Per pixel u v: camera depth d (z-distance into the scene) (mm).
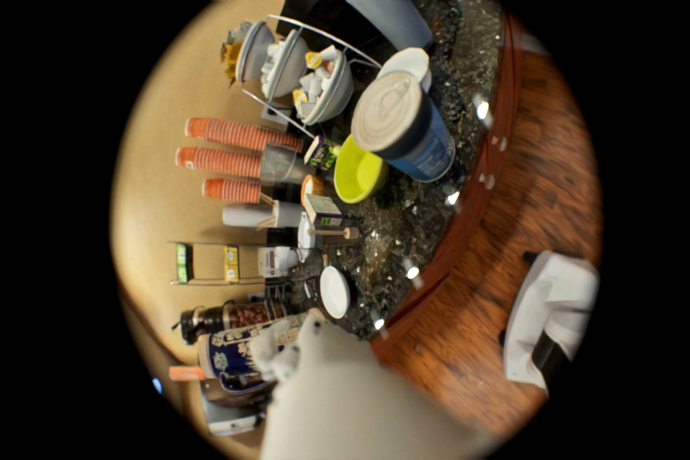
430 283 398
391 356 1178
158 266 333
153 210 270
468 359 673
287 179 447
